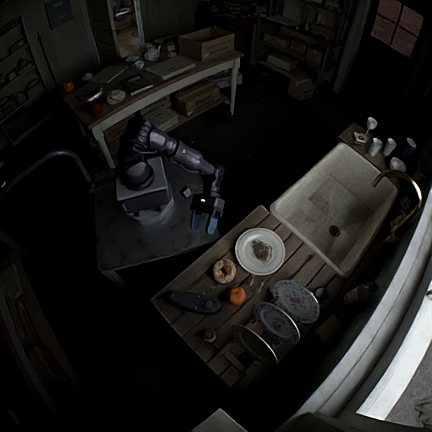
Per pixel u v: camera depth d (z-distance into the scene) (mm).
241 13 2953
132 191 945
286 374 777
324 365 707
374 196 1342
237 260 972
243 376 750
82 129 2239
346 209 1426
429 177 1089
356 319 797
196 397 1047
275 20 2520
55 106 2747
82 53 2643
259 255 974
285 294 822
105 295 1778
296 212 1405
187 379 1092
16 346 857
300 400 613
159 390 1042
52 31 1988
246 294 913
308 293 723
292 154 2457
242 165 2365
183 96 2278
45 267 1849
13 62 1863
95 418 1164
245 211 2135
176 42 2150
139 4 2569
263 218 1058
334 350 745
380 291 782
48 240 1967
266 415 701
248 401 733
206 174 782
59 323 1644
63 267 1860
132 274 1864
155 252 1022
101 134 1661
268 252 981
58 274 1830
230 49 1997
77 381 1274
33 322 1425
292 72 3081
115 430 1141
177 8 3054
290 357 805
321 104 2932
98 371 1506
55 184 2257
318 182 1494
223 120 2669
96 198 1139
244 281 937
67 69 2662
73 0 1804
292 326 693
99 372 1503
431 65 1652
